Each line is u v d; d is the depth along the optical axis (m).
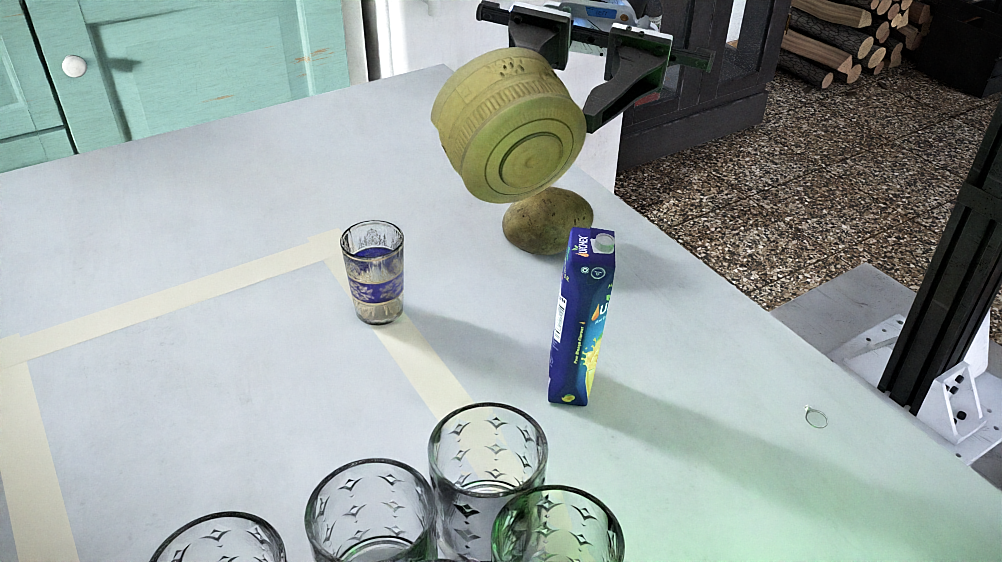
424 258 0.885
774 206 2.299
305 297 0.834
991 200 0.881
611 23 0.601
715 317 0.816
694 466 0.674
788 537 0.623
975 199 0.896
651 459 0.679
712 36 2.306
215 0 1.380
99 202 0.962
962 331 0.988
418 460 0.676
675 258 0.889
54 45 1.288
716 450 0.687
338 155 1.049
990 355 1.169
